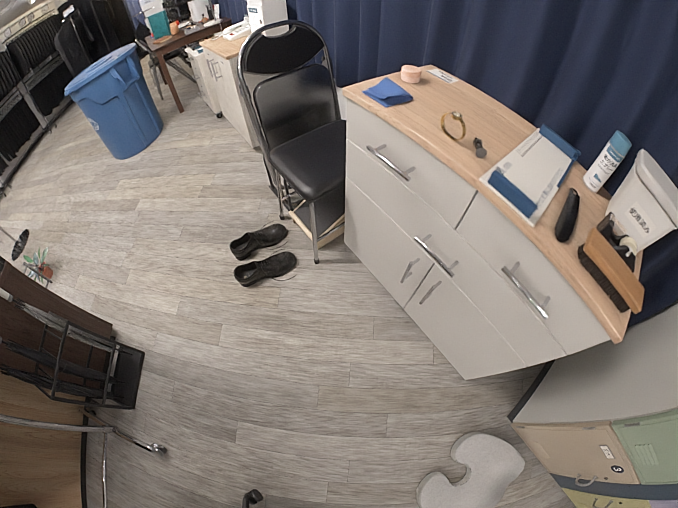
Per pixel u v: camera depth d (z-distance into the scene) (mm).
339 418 933
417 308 977
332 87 1172
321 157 993
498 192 422
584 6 251
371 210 884
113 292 1224
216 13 1775
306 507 725
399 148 598
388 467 811
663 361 254
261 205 1489
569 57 383
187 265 1306
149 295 1218
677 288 292
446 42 663
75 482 541
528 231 396
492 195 433
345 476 800
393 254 918
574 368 684
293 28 893
